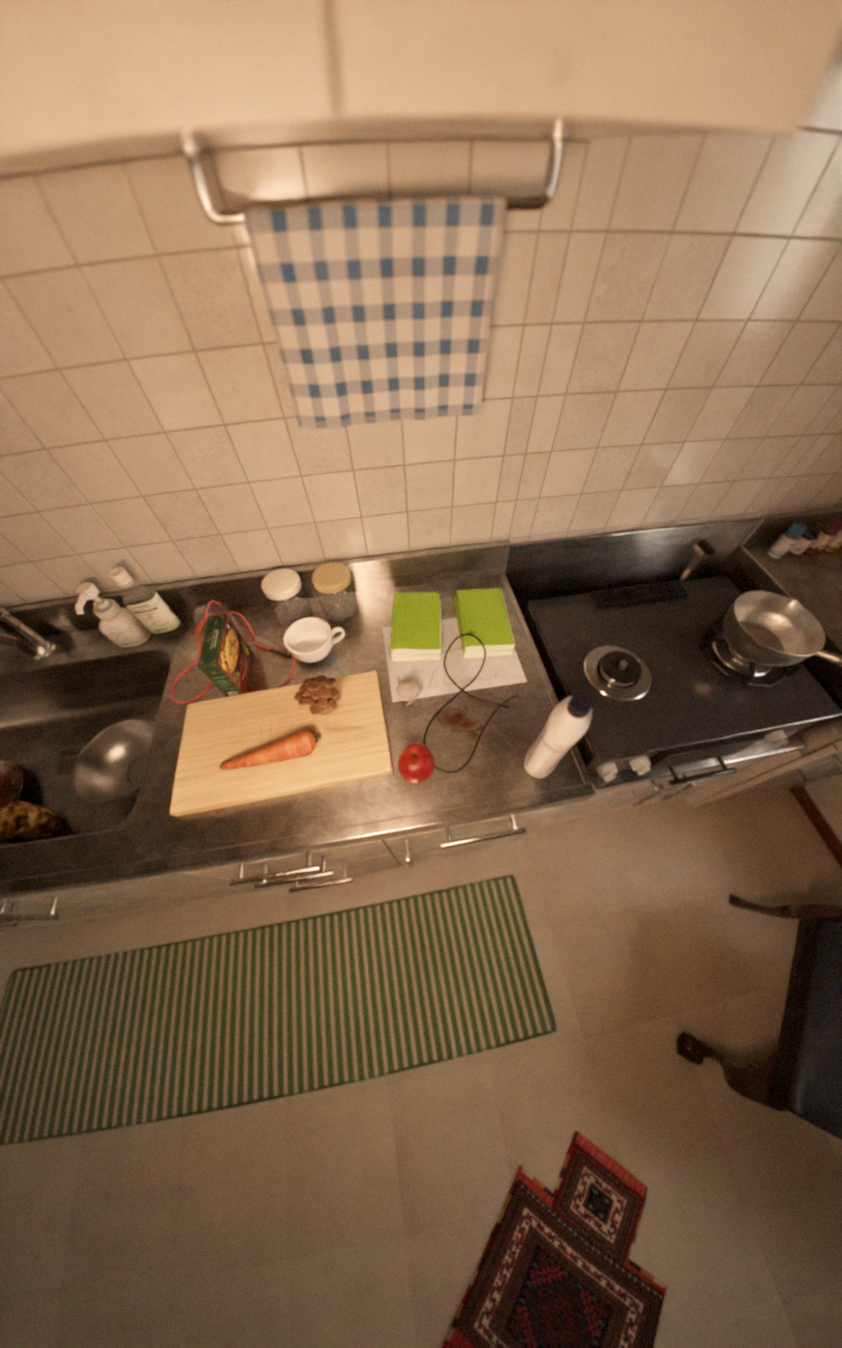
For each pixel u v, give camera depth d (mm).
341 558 889
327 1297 823
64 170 360
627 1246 859
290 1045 1098
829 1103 715
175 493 684
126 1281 824
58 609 822
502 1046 1099
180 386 551
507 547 909
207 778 657
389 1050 1092
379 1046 1098
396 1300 822
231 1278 836
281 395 587
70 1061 1063
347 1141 985
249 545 807
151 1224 884
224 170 387
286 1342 779
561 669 863
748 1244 858
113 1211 894
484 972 1199
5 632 763
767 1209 892
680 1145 969
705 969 1195
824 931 892
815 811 1424
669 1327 787
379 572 907
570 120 230
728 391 695
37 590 796
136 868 595
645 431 740
